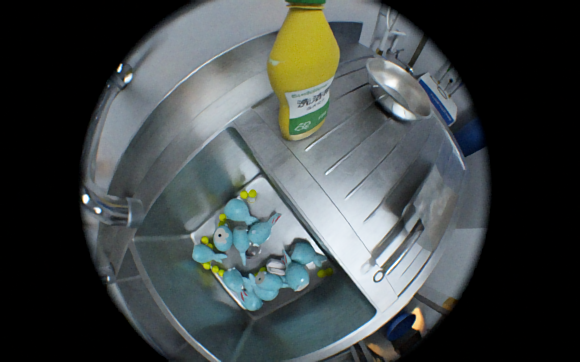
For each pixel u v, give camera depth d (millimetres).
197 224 507
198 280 390
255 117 249
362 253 194
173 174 246
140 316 208
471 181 276
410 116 181
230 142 297
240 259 495
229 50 177
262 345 245
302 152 238
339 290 346
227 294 458
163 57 119
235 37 185
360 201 216
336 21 188
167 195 267
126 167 187
